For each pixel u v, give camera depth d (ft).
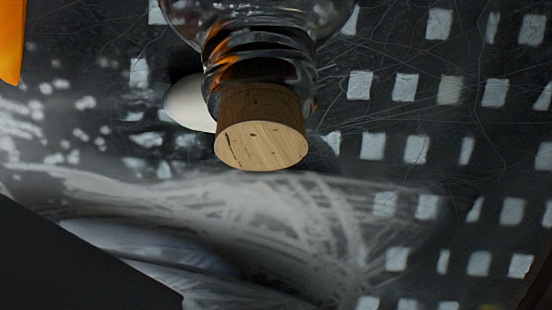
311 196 1.126
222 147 0.438
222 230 1.223
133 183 1.138
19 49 0.765
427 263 1.257
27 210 0.227
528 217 1.123
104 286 0.205
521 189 1.068
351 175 1.075
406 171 1.056
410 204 1.121
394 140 1.003
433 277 1.293
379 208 1.137
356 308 1.413
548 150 0.993
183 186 1.134
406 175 1.064
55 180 1.150
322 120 0.983
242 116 0.423
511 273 1.260
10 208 0.225
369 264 1.276
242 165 0.451
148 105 0.988
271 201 1.143
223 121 0.433
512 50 0.856
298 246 1.244
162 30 0.877
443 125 0.971
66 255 0.212
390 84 0.918
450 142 0.997
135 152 1.074
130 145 1.062
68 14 0.869
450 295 1.340
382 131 0.991
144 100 0.981
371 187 1.095
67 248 0.216
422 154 1.023
